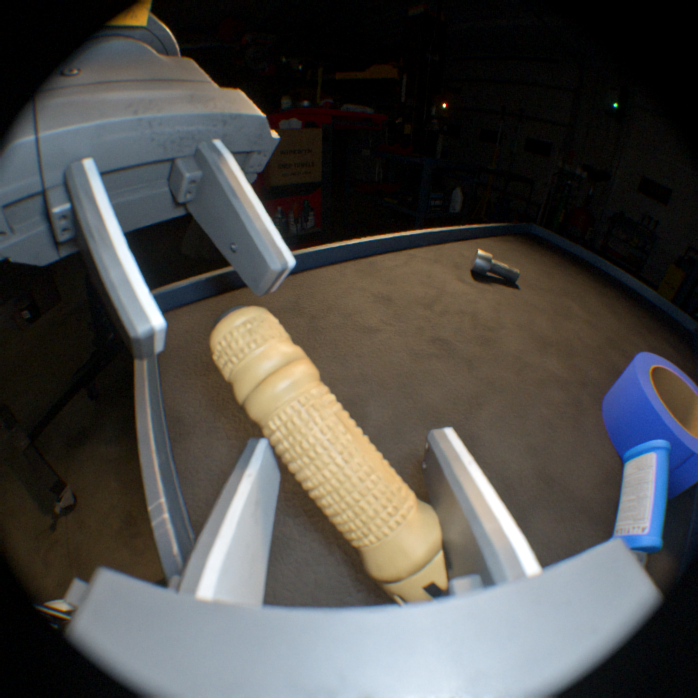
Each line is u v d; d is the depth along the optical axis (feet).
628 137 8.303
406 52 6.642
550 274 1.267
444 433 0.289
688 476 0.317
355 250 1.164
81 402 3.635
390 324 0.831
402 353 0.737
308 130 3.293
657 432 0.383
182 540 0.327
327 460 0.249
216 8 7.277
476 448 0.527
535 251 1.534
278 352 0.277
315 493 0.252
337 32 11.322
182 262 7.739
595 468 0.466
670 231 8.511
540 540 0.371
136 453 3.162
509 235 1.729
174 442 0.501
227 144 0.295
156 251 8.590
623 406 0.499
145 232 10.562
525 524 0.398
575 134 11.069
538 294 1.066
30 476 2.427
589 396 0.631
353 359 0.712
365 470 0.252
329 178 4.357
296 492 0.453
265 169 3.554
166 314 0.833
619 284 1.356
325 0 7.923
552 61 9.130
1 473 2.245
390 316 0.862
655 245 9.618
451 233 1.428
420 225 5.873
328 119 3.673
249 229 0.279
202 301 0.894
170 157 0.250
